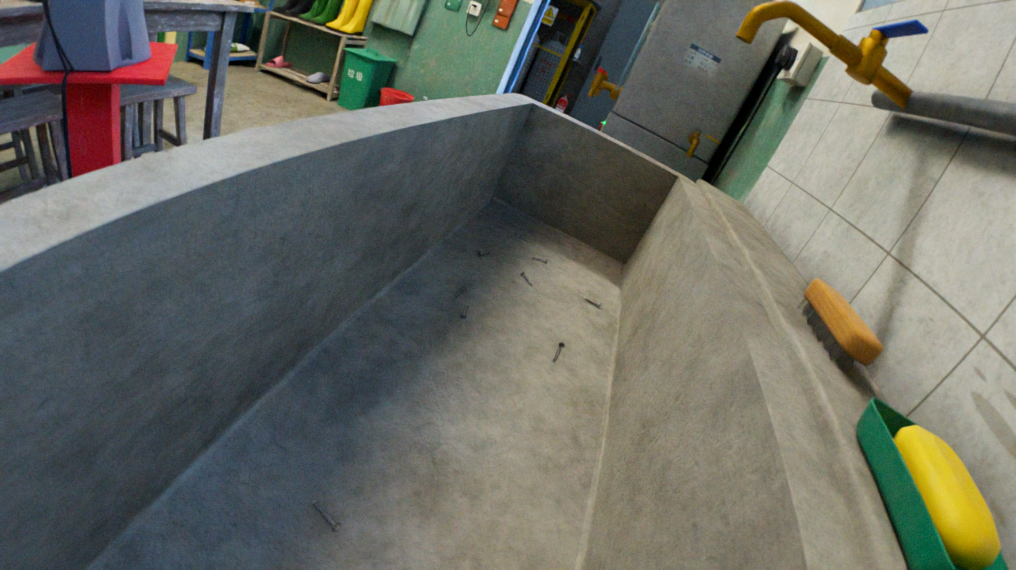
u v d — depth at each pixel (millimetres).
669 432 293
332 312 375
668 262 529
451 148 463
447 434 358
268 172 202
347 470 292
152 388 177
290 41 2997
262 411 298
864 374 270
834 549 124
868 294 317
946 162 258
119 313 140
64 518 127
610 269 783
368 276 420
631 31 5184
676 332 385
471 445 358
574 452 394
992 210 196
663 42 913
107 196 127
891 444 148
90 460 142
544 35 5698
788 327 278
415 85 2908
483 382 427
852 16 518
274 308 273
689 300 392
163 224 148
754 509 163
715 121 959
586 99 5779
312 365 357
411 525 276
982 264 196
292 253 265
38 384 105
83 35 413
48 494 116
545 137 755
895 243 302
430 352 432
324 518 254
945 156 261
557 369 489
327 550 236
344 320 412
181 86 1072
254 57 2946
